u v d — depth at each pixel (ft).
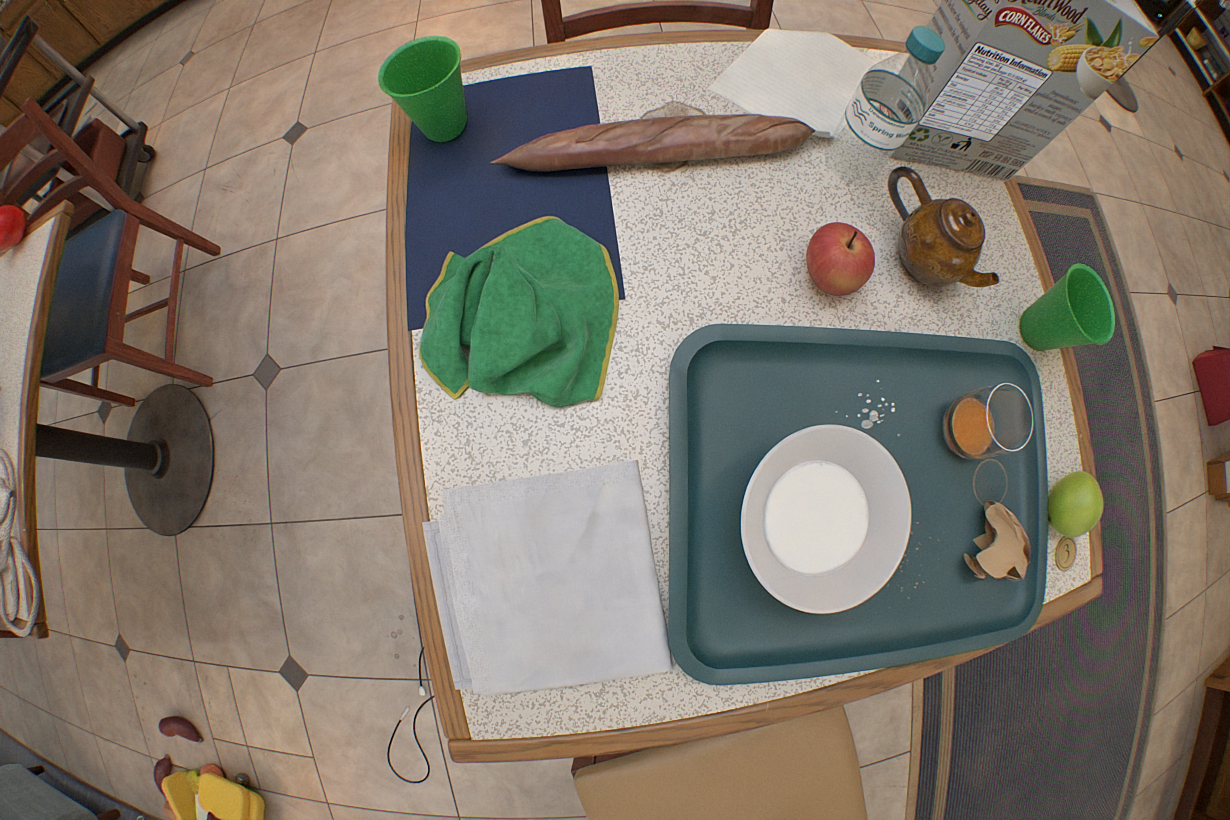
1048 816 3.377
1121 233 4.308
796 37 1.776
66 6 3.386
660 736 1.432
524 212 1.662
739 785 2.191
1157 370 4.062
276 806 3.559
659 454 1.552
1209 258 4.305
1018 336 1.594
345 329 4.181
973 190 1.678
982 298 1.614
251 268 4.292
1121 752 3.422
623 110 1.719
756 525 1.398
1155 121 4.664
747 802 2.175
